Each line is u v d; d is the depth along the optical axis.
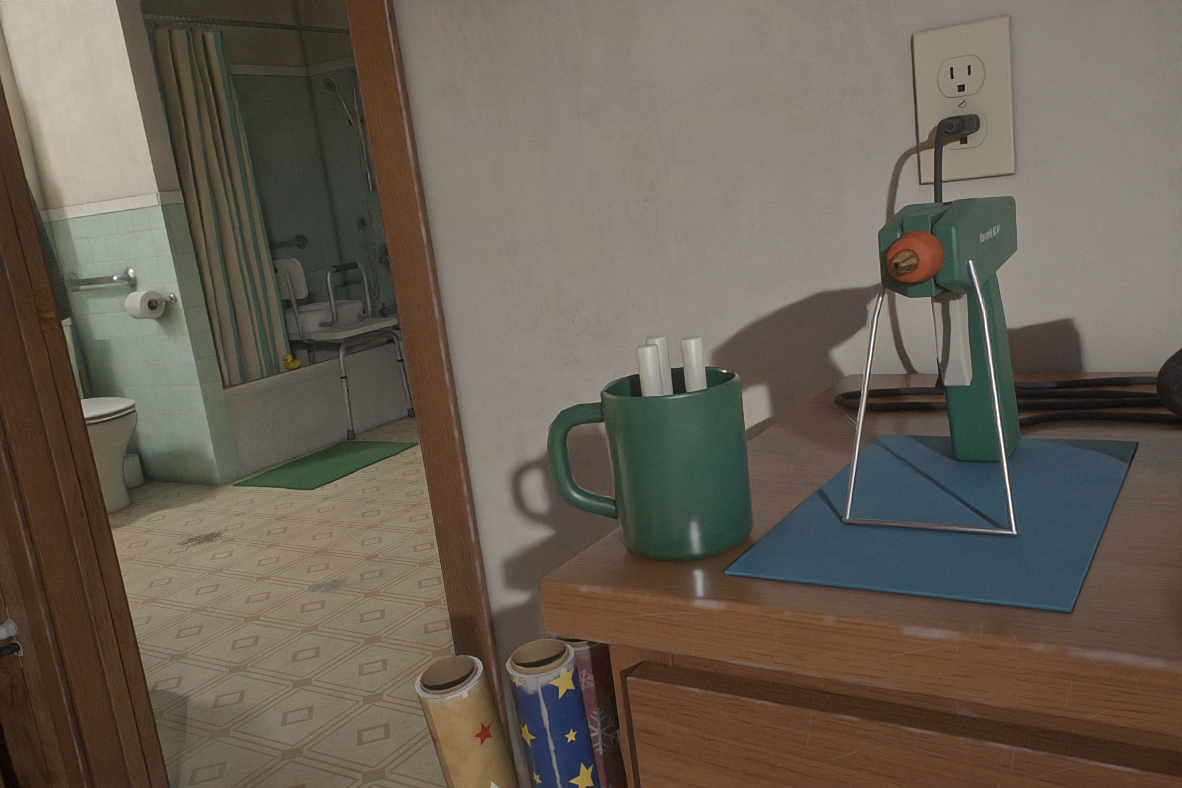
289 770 2.039
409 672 2.392
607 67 0.954
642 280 0.989
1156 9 0.722
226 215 4.533
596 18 0.948
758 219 0.912
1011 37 0.773
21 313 1.681
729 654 0.460
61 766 1.844
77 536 1.759
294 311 4.870
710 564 0.503
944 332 0.539
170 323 4.280
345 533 3.494
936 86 0.803
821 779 0.468
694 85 0.914
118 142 4.181
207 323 4.308
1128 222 0.761
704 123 0.917
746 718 0.482
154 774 1.895
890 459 0.626
